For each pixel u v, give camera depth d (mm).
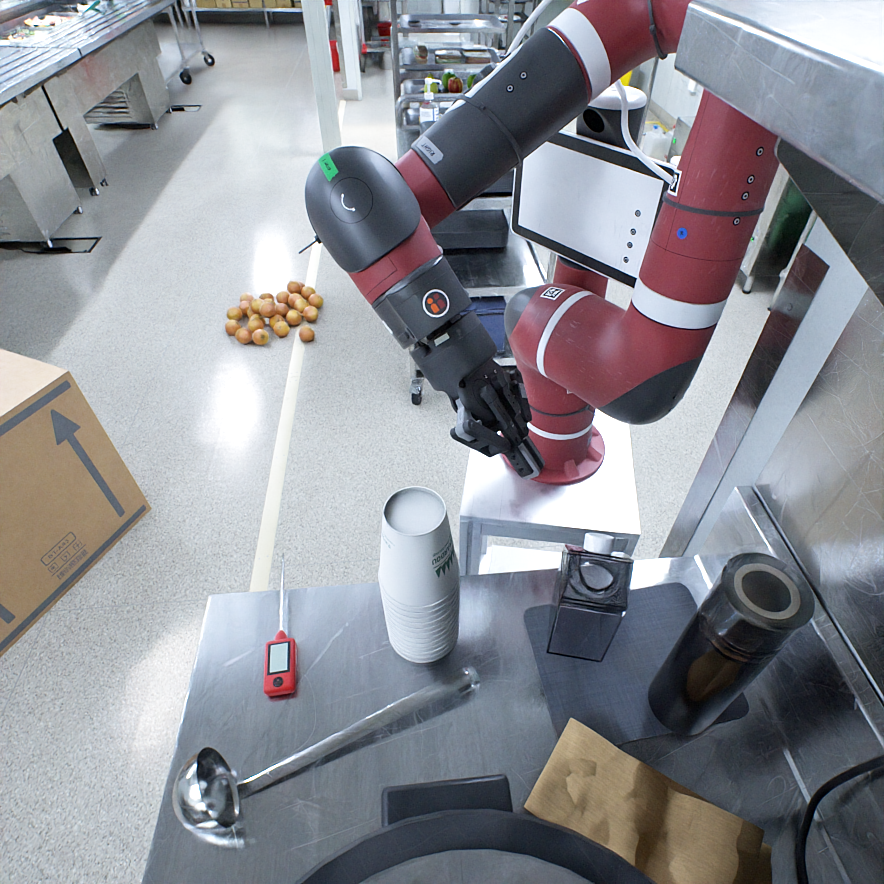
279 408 2364
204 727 628
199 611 1709
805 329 588
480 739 625
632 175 688
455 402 540
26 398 1458
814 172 314
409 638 641
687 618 728
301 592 750
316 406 2376
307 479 2091
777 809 582
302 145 4680
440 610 609
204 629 710
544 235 838
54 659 1596
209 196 3912
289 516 1970
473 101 587
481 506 1011
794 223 2785
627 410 738
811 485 590
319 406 2376
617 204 723
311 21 3888
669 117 5154
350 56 5380
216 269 3186
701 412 2391
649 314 654
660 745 623
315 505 2006
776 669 631
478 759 611
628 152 677
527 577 772
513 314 821
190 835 557
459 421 529
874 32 253
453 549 583
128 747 1438
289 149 4608
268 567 1821
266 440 2230
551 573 777
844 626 555
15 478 1490
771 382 651
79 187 3833
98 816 1333
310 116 5255
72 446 1621
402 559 545
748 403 695
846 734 529
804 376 594
